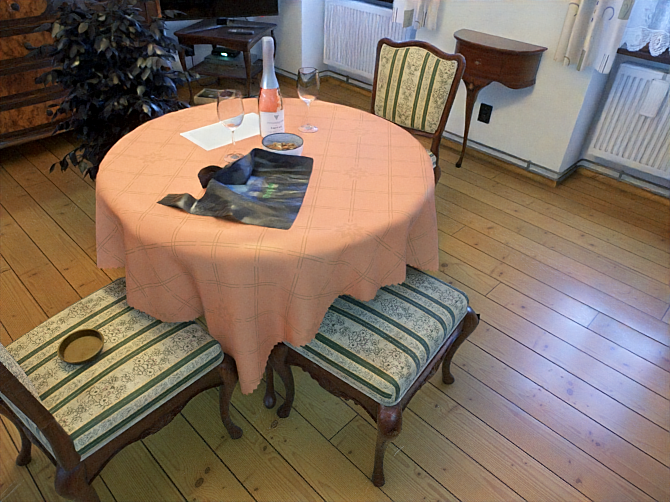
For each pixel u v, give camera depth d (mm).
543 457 1586
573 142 2959
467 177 3118
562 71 2751
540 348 1967
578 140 3016
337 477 1503
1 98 2704
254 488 1465
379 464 1455
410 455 1570
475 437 1634
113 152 1513
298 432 1620
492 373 1854
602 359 1935
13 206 2626
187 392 1300
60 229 2476
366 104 4083
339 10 3930
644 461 1590
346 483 1489
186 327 1361
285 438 1601
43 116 2895
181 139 1619
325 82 4490
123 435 1183
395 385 1252
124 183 1371
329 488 1474
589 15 2449
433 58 2185
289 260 1157
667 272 2408
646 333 2062
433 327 1404
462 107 3292
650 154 2788
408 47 2248
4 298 2063
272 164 1460
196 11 3574
